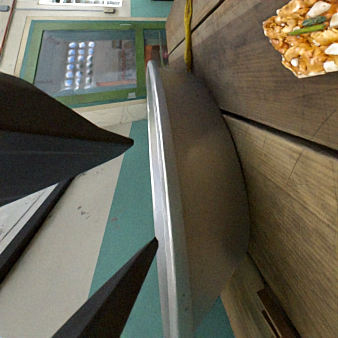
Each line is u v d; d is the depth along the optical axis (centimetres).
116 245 30.4
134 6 163.2
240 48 14.5
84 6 149.3
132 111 129.0
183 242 8.9
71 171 6.2
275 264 11.5
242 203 13.3
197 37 25.4
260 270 13.1
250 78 13.3
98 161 6.8
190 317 8.1
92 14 148.6
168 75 21.6
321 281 8.4
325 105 7.9
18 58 121.7
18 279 26.5
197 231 10.6
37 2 139.8
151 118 39.3
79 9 147.0
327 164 7.9
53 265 28.0
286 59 8.9
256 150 13.0
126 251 29.1
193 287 9.8
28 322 21.4
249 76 13.5
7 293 24.7
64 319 21.3
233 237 12.2
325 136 8.0
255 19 12.5
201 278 10.2
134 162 61.1
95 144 5.9
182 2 33.4
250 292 14.5
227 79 17.0
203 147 13.8
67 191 47.9
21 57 122.4
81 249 30.3
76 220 37.1
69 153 5.4
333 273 7.9
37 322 21.3
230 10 15.9
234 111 15.9
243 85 14.3
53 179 5.8
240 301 16.1
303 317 9.5
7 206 42.0
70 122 5.3
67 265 27.8
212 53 20.3
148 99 39.4
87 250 30.0
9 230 34.3
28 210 39.8
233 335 18.6
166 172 10.5
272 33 9.7
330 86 7.7
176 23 39.7
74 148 5.4
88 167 6.7
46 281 25.8
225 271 11.6
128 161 62.3
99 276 25.7
